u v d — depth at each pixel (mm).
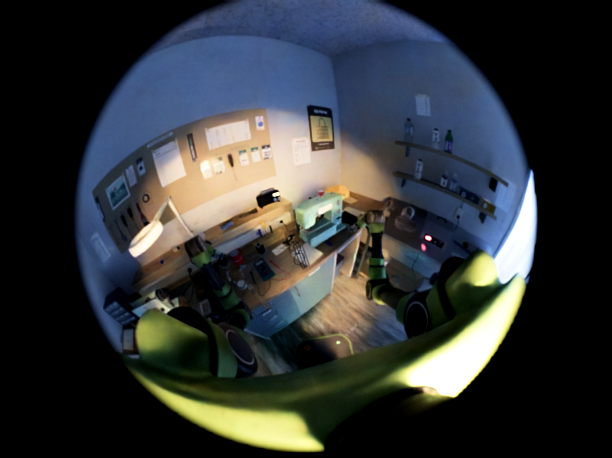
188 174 666
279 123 958
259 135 894
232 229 883
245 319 360
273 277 749
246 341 197
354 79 855
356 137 1298
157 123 338
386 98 771
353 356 68
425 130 665
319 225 1002
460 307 55
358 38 342
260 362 741
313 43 521
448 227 592
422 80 369
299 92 901
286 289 699
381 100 824
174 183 612
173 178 593
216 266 827
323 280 1057
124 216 332
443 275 116
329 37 404
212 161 725
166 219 636
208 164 715
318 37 417
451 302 73
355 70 763
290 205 1153
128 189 326
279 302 767
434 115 510
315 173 1455
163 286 539
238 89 604
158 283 505
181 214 718
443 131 522
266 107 819
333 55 737
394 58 381
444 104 362
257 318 690
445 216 808
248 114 756
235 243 896
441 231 632
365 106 993
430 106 488
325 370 52
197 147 635
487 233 373
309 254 884
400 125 838
